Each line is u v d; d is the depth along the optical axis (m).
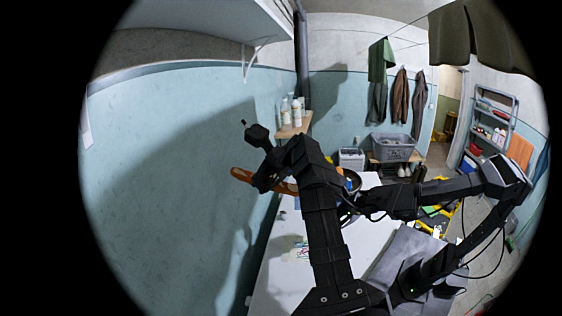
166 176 0.198
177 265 0.152
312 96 1.774
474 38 0.125
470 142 1.756
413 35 1.188
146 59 0.097
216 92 0.368
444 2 0.350
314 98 1.785
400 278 0.282
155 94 0.152
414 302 0.186
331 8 1.098
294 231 0.559
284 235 0.540
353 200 0.317
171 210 0.196
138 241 0.079
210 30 0.231
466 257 0.618
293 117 1.023
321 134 2.004
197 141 0.308
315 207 0.176
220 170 0.413
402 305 0.194
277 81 0.950
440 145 3.036
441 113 3.084
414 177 1.719
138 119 0.119
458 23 0.148
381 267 0.347
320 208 0.174
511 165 0.070
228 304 0.246
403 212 0.209
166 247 0.146
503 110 0.765
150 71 0.120
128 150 0.100
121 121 0.078
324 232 0.154
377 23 1.211
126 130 0.092
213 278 0.251
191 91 0.262
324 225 0.161
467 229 0.911
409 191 0.226
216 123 0.389
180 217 0.219
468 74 1.232
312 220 0.167
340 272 0.116
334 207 0.177
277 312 0.240
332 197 0.188
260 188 0.293
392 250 0.397
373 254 0.429
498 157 0.107
